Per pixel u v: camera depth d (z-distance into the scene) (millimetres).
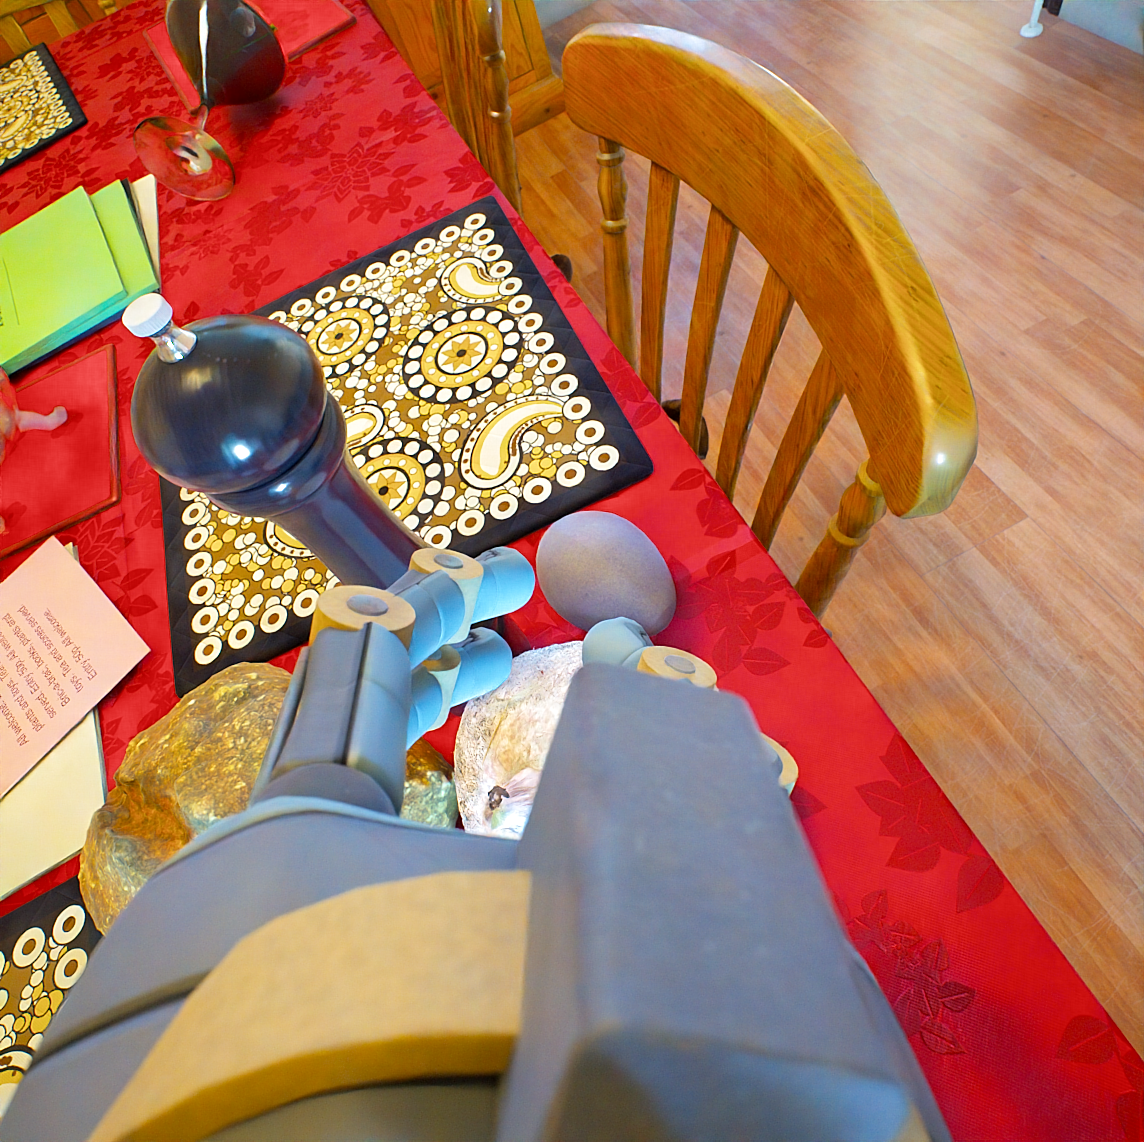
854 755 342
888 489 381
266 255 663
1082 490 1157
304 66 830
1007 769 996
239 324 215
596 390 483
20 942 393
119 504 549
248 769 318
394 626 110
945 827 318
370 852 59
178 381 204
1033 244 1414
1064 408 1232
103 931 322
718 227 533
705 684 144
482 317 545
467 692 152
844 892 316
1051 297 1345
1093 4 1628
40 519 557
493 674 157
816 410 466
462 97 1039
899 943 302
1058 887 919
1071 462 1184
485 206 610
